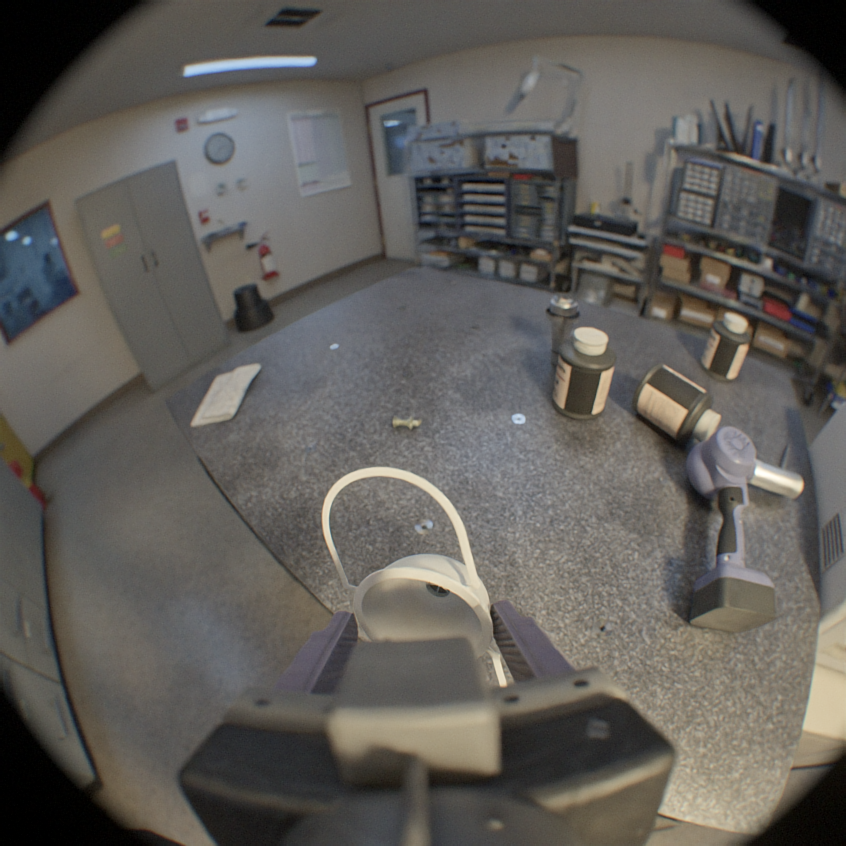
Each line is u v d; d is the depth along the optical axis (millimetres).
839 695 188
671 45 1269
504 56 2068
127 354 2382
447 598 205
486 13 1397
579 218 2299
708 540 341
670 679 235
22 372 1498
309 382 653
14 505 972
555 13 1294
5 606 527
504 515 406
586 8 1137
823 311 1603
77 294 1787
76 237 1565
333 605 329
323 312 924
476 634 179
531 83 1656
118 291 1848
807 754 192
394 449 501
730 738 168
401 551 378
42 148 894
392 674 62
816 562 273
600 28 1403
